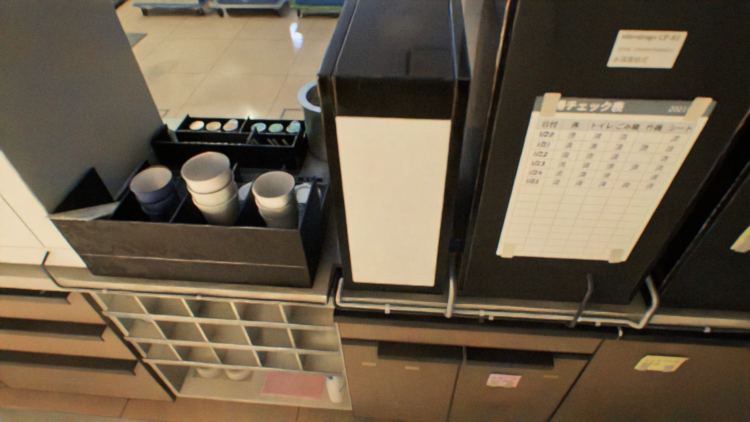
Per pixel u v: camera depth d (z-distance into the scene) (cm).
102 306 106.3
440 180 63.6
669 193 61.8
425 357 99.8
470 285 80.6
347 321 91.4
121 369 119.9
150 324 116.8
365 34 61.7
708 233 66.6
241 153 107.7
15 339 119.1
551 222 67.5
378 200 67.4
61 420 146.4
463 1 416.8
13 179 72.9
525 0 45.5
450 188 64.5
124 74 97.6
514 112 54.8
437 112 55.7
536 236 70.0
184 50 350.7
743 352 93.9
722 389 106.2
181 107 288.4
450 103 54.7
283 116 278.2
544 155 58.9
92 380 135.0
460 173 85.3
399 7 68.8
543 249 72.0
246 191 100.6
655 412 118.2
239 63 332.3
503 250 72.9
